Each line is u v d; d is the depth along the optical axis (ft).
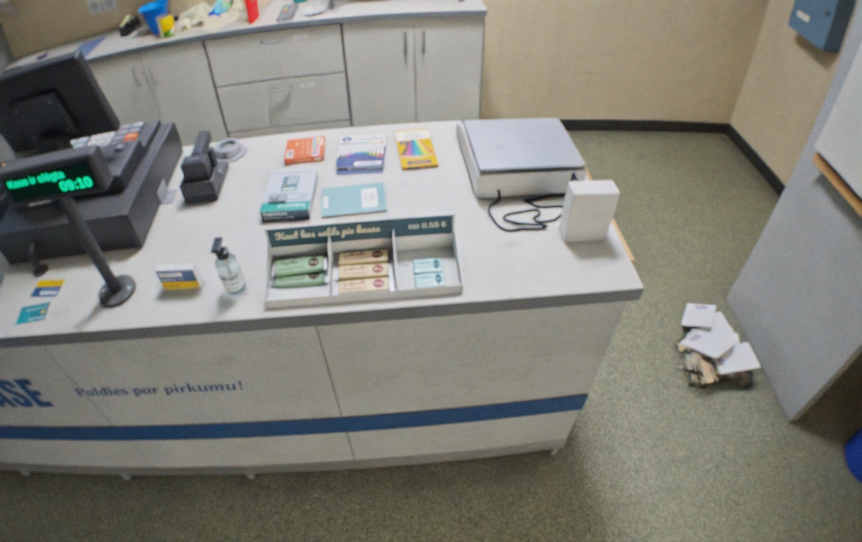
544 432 4.997
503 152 3.817
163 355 3.545
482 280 3.336
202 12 6.921
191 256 3.547
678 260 7.613
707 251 7.748
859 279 4.387
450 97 8.048
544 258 3.462
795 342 5.531
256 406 4.161
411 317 3.284
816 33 6.504
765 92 8.700
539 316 3.575
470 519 5.157
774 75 8.314
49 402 3.933
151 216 3.775
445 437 4.855
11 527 4.847
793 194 5.342
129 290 3.296
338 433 4.617
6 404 3.931
